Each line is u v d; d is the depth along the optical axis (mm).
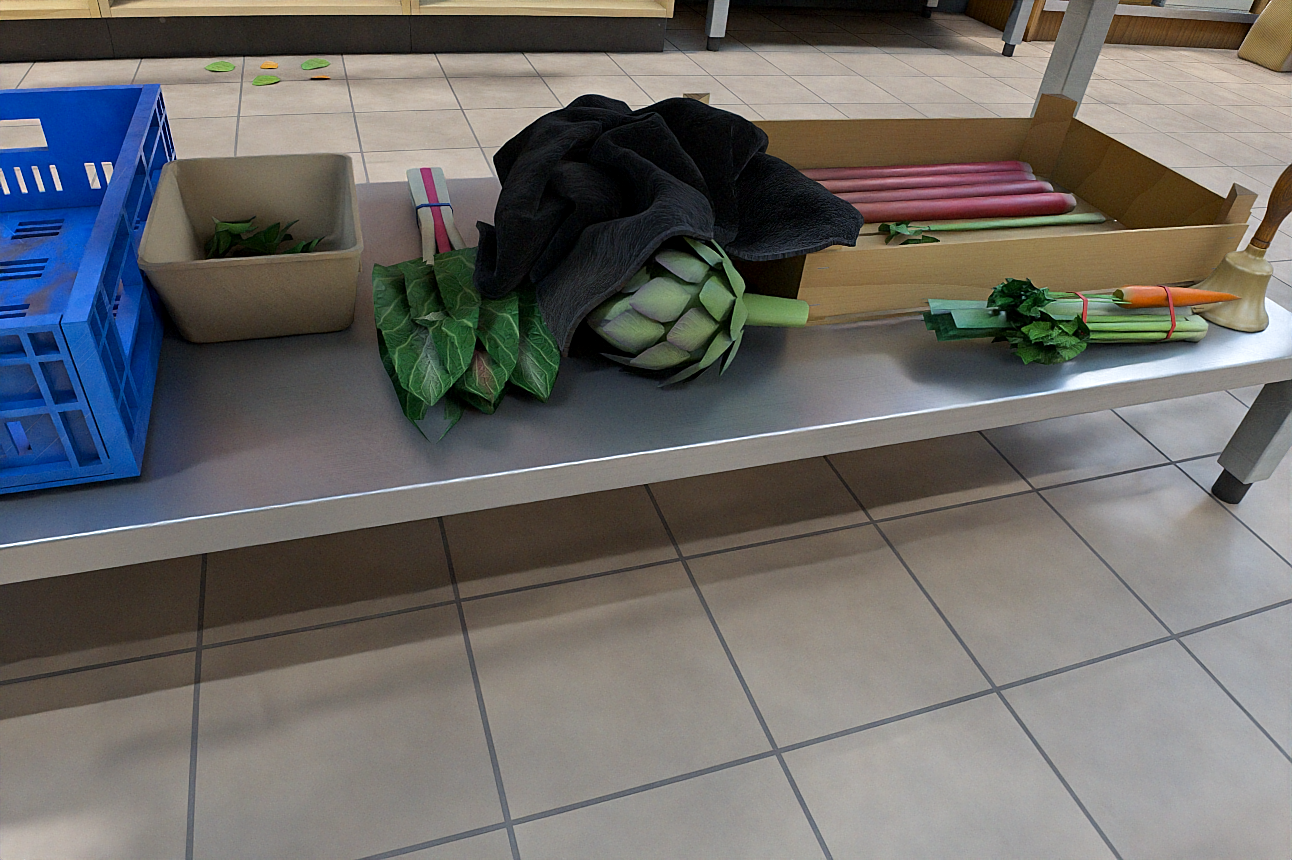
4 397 459
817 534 824
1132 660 736
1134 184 951
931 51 2383
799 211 673
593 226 628
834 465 908
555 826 578
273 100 1607
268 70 1742
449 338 626
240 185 726
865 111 1881
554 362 621
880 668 707
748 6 2600
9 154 713
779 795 611
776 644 717
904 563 804
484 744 621
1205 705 704
